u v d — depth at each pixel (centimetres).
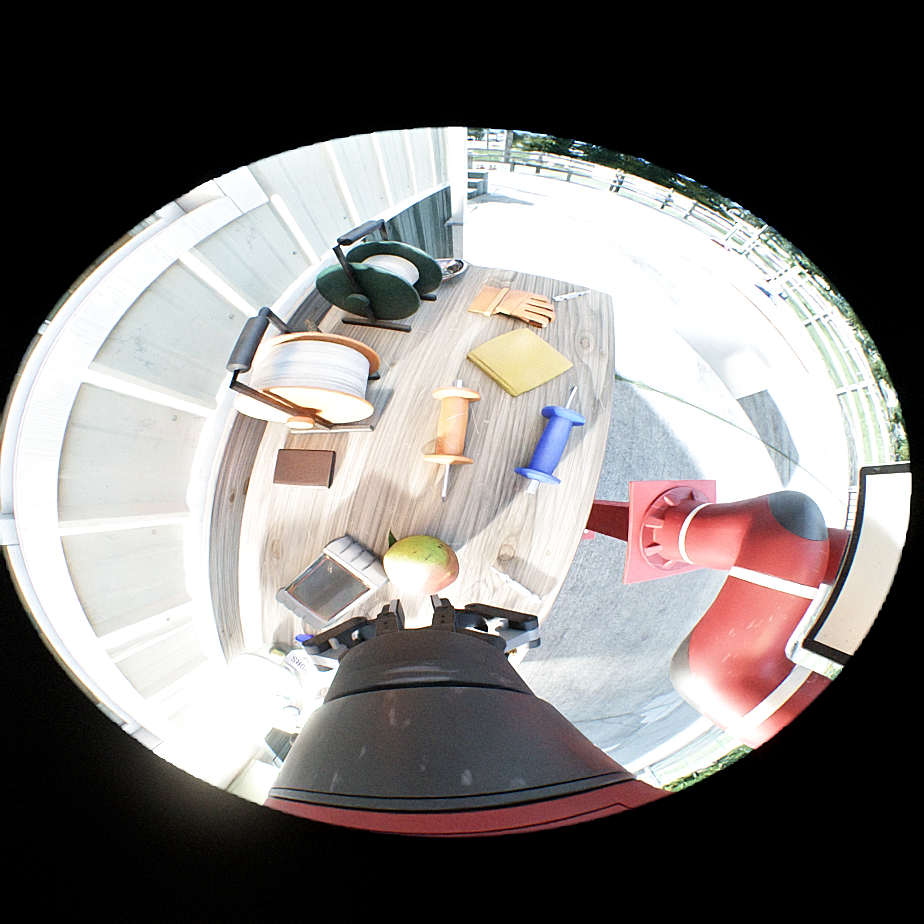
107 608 15.0
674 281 136.0
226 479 41.6
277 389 27.5
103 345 10.1
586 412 48.1
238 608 47.4
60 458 9.6
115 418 18.4
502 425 48.3
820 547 9.5
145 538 27.6
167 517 31.5
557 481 41.8
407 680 6.0
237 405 31.5
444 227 82.8
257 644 47.8
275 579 48.2
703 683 11.8
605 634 130.3
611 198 144.8
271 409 35.4
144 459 26.2
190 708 20.1
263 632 47.9
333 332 49.4
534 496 47.9
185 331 23.4
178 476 34.4
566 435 42.9
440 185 40.4
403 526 48.1
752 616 12.6
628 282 136.2
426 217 61.4
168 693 17.3
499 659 8.7
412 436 48.5
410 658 7.5
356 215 32.0
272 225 18.7
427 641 9.0
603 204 142.7
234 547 46.6
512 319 48.9
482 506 47.9
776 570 12.8
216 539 40.9
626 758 118.0
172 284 13.9
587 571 131.8
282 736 56.7
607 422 48.0
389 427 48.6
